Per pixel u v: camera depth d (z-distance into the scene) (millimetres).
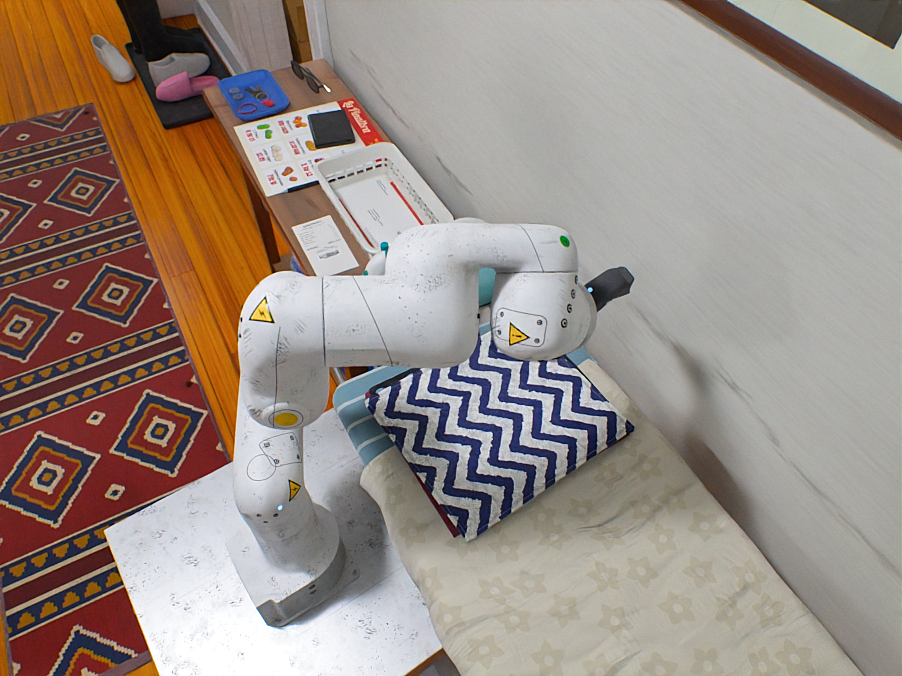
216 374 2089
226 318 2230
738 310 790
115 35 3370
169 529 1016
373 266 971
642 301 954
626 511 859
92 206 2562
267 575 899
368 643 918
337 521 1026
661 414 1019
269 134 1554
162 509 1036
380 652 911
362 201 1402
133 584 965
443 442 905
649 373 1007
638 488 879
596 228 989
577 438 911
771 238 707
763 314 757
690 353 901
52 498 1823
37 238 2450
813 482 786
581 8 838
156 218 2532
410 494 869
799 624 772
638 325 985
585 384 965
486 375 977
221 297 2288
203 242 2454
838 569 804
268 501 758
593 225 993
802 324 713
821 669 744
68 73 3149
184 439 1939
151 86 3079
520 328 593
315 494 1054
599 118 887
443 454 894
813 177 636
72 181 2653
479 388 963
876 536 732
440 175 1437
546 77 959
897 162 560
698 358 890
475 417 929
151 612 941
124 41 3335
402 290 575
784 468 821
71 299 2268
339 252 1315
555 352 602
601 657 751
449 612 779
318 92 1646
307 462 1088
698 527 844
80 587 1676
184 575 973
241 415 822
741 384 834
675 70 739
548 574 808
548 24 909
